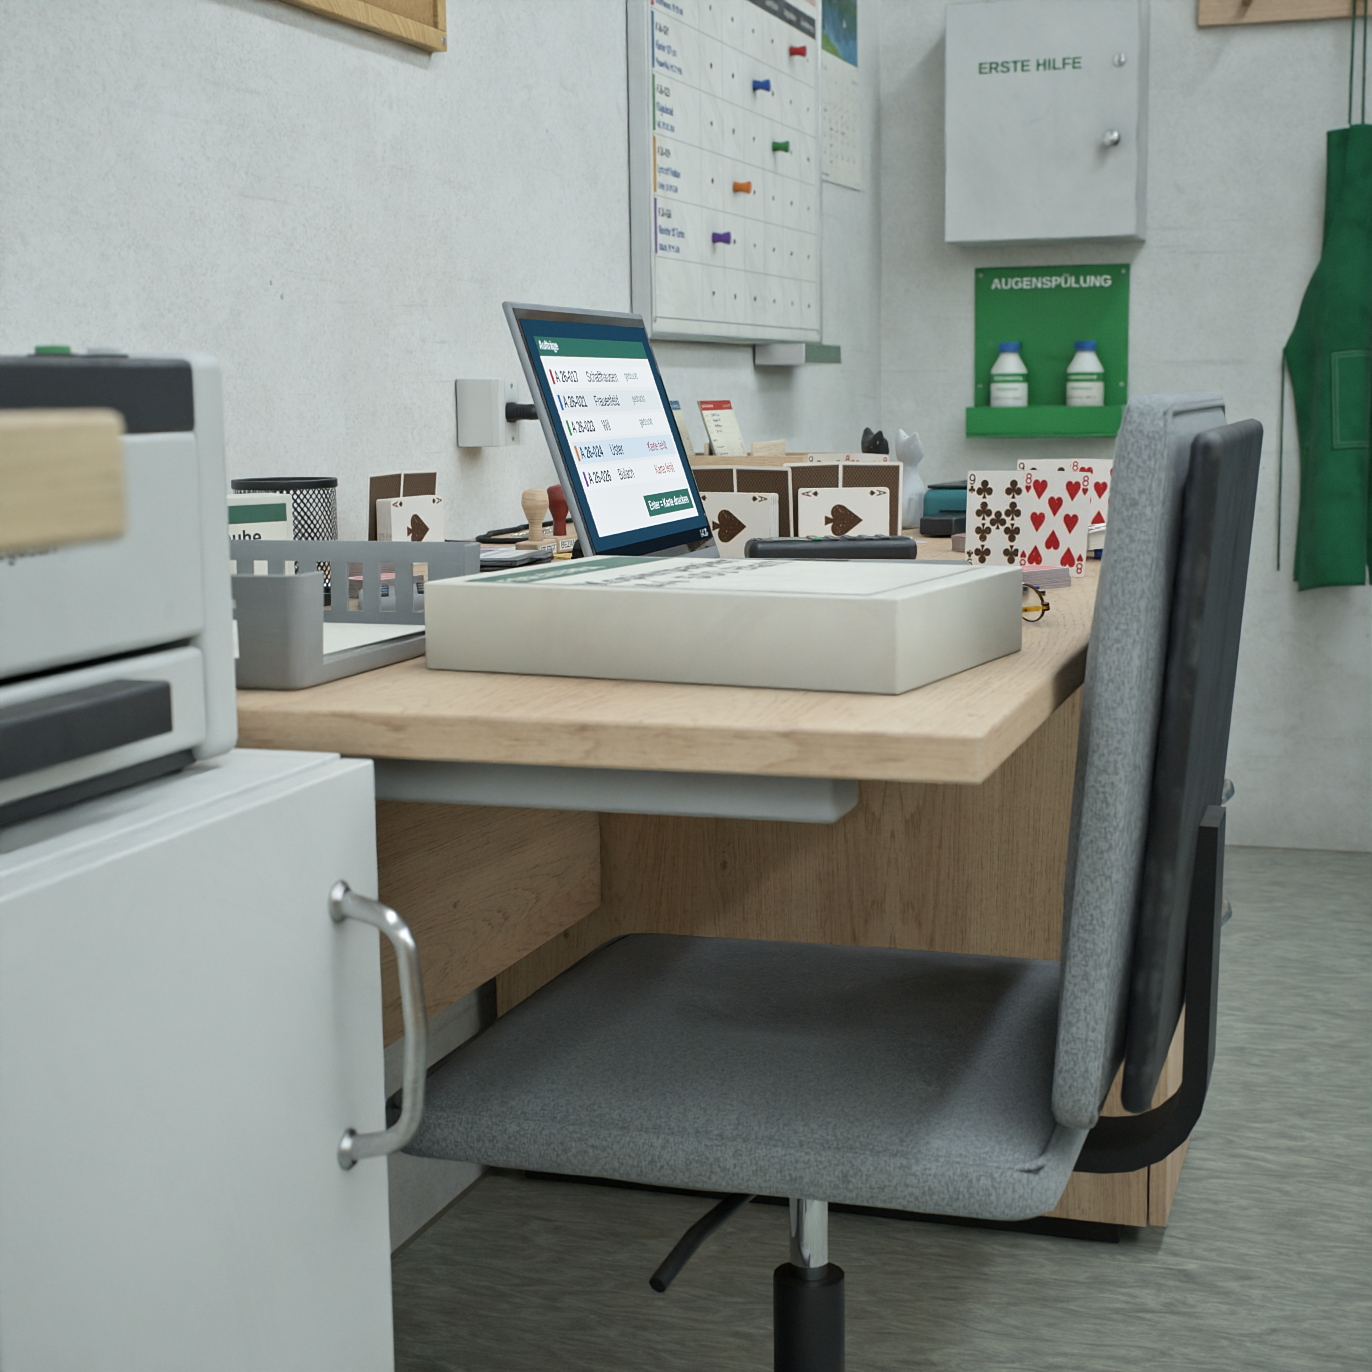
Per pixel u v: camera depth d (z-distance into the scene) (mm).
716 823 2318
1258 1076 2800
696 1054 1397
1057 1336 2045
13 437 458
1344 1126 2608
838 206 3925
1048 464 2117
